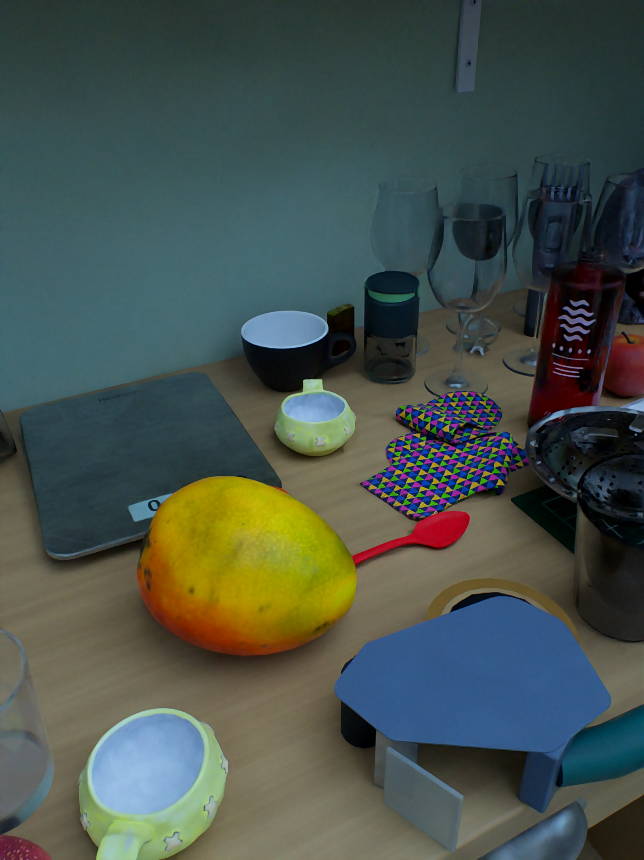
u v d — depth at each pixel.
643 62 0.945
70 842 0.389
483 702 0.396
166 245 0.771
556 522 0.596
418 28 0.783
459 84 0.828
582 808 0.505
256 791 0.411
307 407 0.729
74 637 0.509
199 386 0.771
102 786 0.402
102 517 0.589
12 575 0.563
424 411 0.715
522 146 0.921
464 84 0.831
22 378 0.769
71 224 0.717
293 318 0.821
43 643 0.505
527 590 0.472
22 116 0.653
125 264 0.761
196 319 0.829
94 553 0.582
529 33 0.848
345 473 0.666
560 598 0.529
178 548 0.439
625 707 0.451
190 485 0.481
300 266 0.858
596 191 1.016
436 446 0.688
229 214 0.787
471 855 0.397
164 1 0.661
